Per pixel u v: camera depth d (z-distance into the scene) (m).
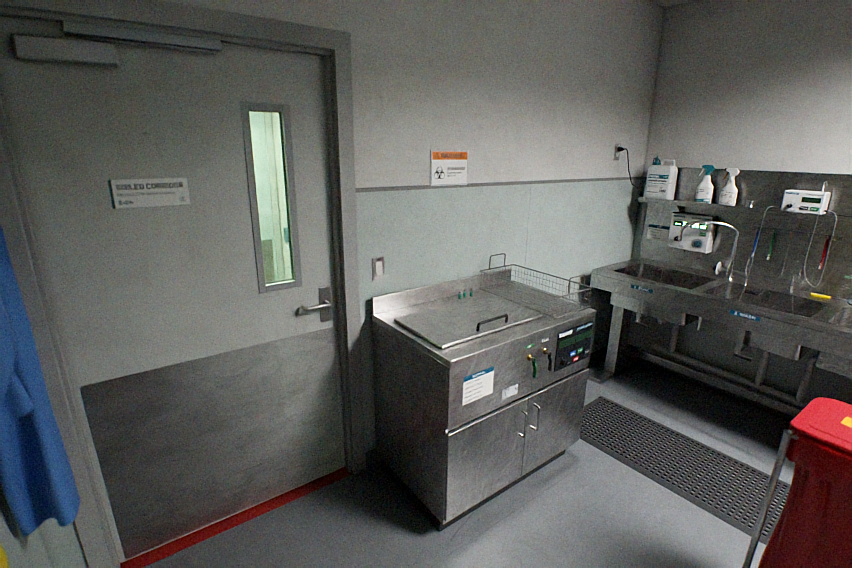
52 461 1.251
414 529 1.991
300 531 1.971
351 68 1.816
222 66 1.587
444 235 2.331
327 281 2.053
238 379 1.902
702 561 1.825
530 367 1.986
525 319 2.037
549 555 1.861
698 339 3.254
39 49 1.244
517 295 2.363
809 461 1.293
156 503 1.810
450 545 1.909
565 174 2.824
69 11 1.248
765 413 2.900
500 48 2.263
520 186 2.595
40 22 1.268
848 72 2.349
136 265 1.572
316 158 1.882
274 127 4.033
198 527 1.947
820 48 2.428
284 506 2.112
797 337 2.166
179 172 1.586
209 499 1.948
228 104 1.629
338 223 1.970
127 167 1.487
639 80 3.082
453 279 2.446
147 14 1.361
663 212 3.263
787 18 2.524
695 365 3.206
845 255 2.447
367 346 2.200
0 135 1.228
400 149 2.048
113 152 1.454
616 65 2.883
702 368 3.172
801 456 1.312
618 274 2.958
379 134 1.965
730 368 3.101
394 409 2.100
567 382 2.208
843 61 2.358
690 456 2.473
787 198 2.516
